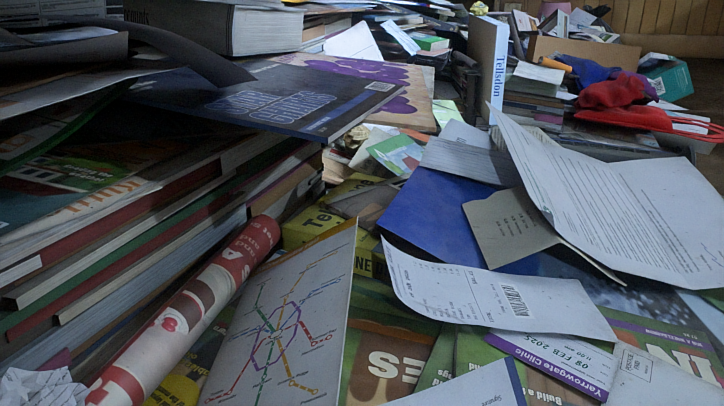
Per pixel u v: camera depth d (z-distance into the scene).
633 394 0.395
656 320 0.479
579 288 0.497
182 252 0.459
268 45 0.645
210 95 0.466
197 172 0.474
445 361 0.399
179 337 0.386
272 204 0.623
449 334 0.424
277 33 0.657
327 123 0.430
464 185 0.604
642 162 0.708
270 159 0.604
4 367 0.310
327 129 0.416
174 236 0.453
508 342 0.418
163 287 0.445
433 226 0.531
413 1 1.856
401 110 0.508
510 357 0.326
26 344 0.328
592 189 0.636
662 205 0.647
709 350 0.457
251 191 0.577
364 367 0.388
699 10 3.857
